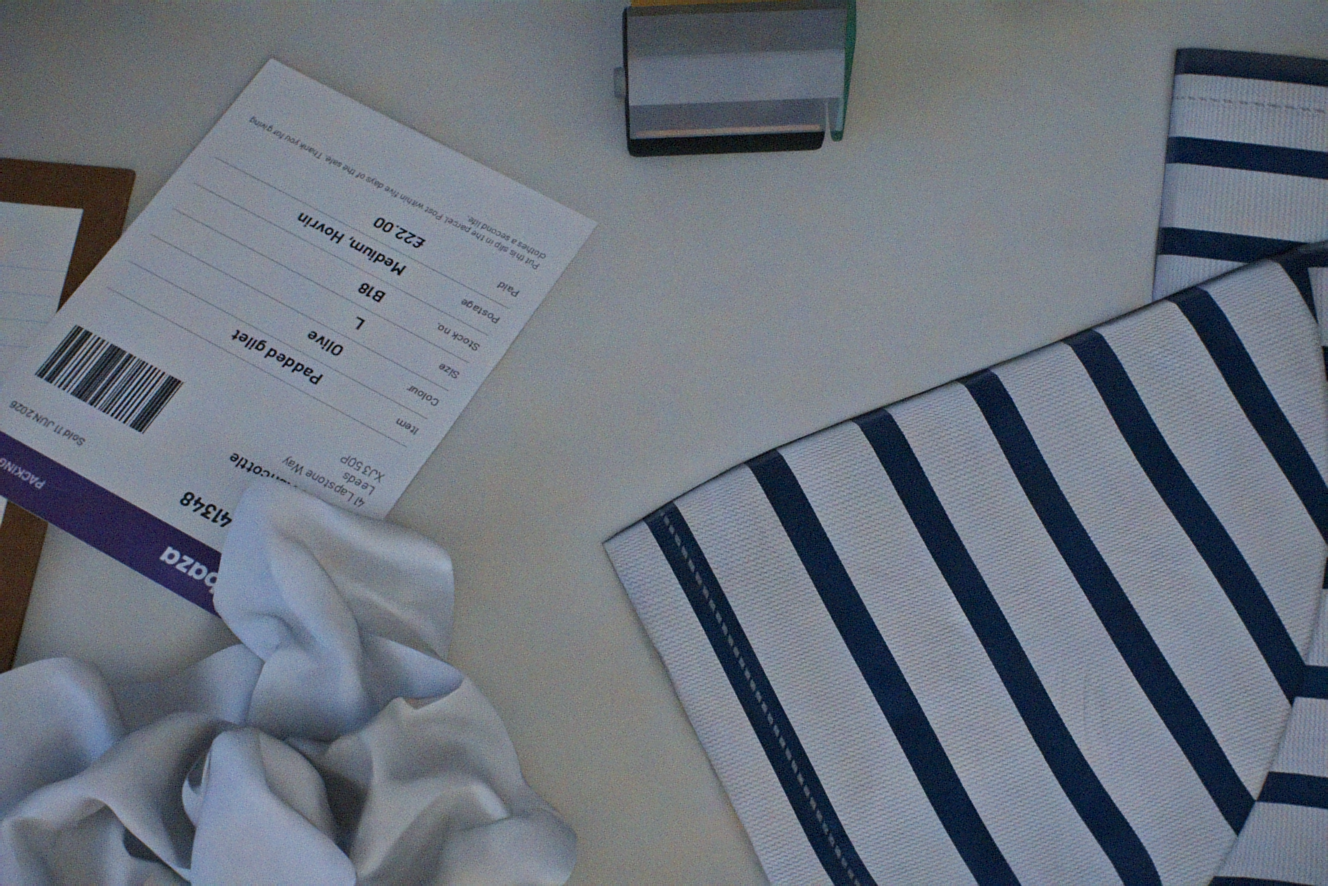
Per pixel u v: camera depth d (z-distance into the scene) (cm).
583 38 74.7
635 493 67.4
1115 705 63.7
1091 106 73.6
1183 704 63.5
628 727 64.2
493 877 58.9
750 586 65.5
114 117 73.2
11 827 58.1
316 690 62.0
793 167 72.5
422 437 68.0
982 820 62.5
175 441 67.7
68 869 59.9
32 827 58.8
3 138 72.8
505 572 66.3
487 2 75.3
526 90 73.8
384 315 69.8
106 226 71.0
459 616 65.7
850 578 65.6
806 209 71.8
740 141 70.7
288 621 63.4
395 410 68.4
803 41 66.6
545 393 68.9
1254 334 69.0
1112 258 71.1
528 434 68.3
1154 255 71.2
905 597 65.4
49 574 66.1
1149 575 65.4
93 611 65.6
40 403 68.1
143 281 70.0
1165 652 64.3
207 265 70.4
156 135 72.9
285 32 74.7
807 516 66.6
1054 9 75.4
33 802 58.1
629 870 62.4
